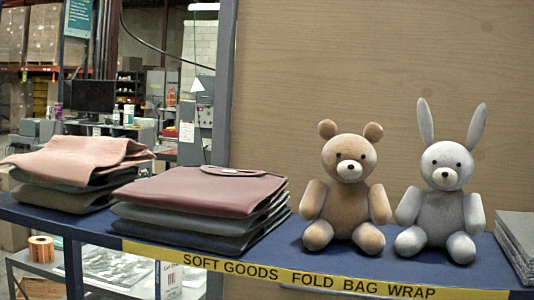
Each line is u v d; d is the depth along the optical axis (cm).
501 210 103.7
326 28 113.0
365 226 76.3
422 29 106.6
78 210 84.2
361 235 74.9
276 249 75.5
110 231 78.1
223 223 71.5
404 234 73.2
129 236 76.5
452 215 73.3
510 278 62.6
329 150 77.7
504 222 78.2
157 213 74.4
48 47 1098.6
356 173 74.8
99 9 1216.8
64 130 439.4
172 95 1507.0
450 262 70.8
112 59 494.6
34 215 81.9
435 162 73.0
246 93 119.8
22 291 153.8
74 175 80.8
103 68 481.6
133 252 74.8
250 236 74.7
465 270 67.0
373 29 109.9
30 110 1217.4
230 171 96.2
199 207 71.6
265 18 117.1
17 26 1127.2
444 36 105.2
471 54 103.7
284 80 116.9
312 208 77.3
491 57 102.3
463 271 66.6
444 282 62.5
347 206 77.1
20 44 1126.8
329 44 113.1
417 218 76.7
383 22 109.1
